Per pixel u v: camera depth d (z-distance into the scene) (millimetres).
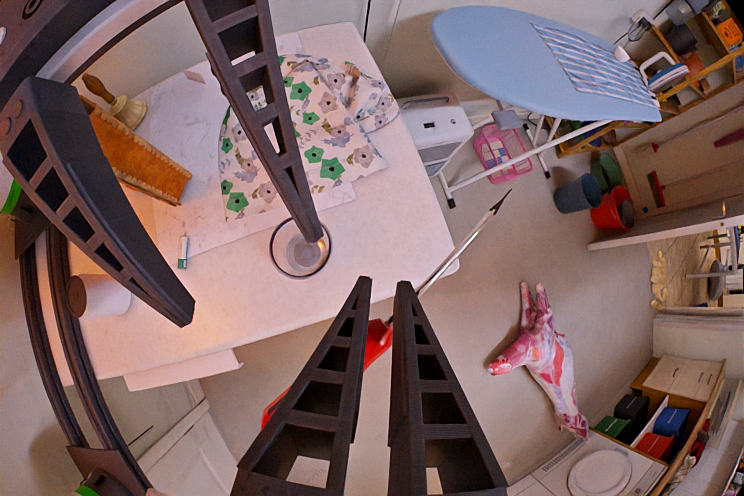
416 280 379
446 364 62
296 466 1100
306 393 54
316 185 366
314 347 1173
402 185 388
